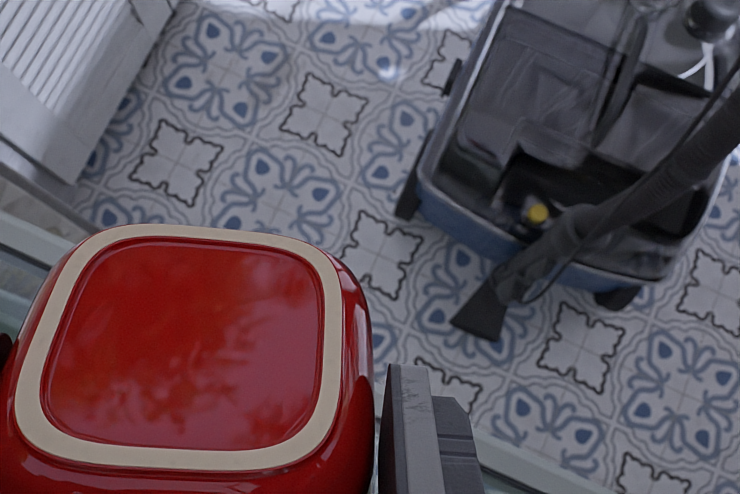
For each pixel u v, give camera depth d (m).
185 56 1.279
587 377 1.216
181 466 0.098
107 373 0.109
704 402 1.221
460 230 1.106
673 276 1.262
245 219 1.228
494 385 1.202
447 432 0.111
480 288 1.128
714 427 1.214
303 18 1.310
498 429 1.188
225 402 0.108
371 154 1.267
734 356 1.241
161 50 1.278
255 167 1.248
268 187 1.242
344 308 0.126
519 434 1.189
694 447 1.205
